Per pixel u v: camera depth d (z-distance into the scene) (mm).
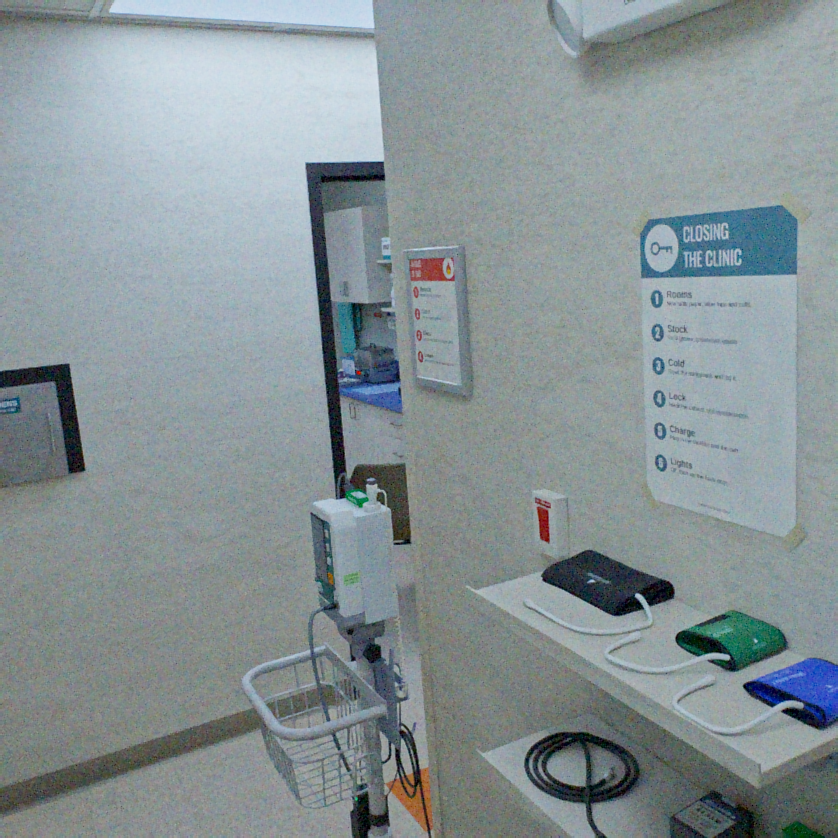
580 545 1550
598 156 1350
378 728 1784
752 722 974
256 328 3151
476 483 1849
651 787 1370
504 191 1590
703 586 1290
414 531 2158
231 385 3137
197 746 3268
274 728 1571
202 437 3114
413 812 2829
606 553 1486
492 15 1540
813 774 1162
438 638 2135
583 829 1284
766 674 1072
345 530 1620
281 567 3331
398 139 1922
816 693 1007
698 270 1202
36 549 2900
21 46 2674
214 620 3233
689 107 1174
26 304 2781
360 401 5734
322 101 3149
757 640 1138
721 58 1115
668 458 1313
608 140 1324
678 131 1198
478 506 1856
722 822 1209
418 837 2708
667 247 1248
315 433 3320
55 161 2763
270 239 3129
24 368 2795
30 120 2714
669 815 1302
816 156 1016
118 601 3054
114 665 3079
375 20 1932
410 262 1933
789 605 1153
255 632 3318
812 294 1049
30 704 2962
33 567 2904
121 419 2971
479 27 1581
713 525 1253
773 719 1003
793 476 1114
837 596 1084
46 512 2899
